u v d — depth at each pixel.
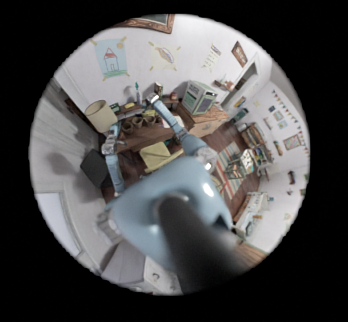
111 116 0.366
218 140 1.982
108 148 0.272
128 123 0.626
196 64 0.437
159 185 0.135
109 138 0.303
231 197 1.379
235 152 2.007
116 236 0.098
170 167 0.167
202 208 0.120
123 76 0.350
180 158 0.198
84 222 0.353
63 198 0.270
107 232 0.090
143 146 0.770
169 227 0.052
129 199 0.117
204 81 0.684
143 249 0.073
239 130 2.617
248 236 0.622
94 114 0.255
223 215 0.121
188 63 0.418
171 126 0.448
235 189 1.487
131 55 0.229
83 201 0.503
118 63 0.240
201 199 0.127
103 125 0.346
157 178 0.148
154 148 0.989
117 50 0.156
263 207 0.954
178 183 0.137
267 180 1.593
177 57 0.344
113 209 0.110
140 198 0.118
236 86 1.398
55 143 0.289
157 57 0.309
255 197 1.126
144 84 0.510
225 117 1.136
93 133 1.093
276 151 1.325
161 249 0.075
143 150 0.947
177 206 0.088
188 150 0.310
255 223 0.827
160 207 0.103
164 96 0.753
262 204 1.000
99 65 0.179
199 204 0.124
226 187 1.457
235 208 1.280
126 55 0.215
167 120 0.414
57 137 0.305
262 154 1.948
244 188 1.568
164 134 0.755
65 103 0.352
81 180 0.617
